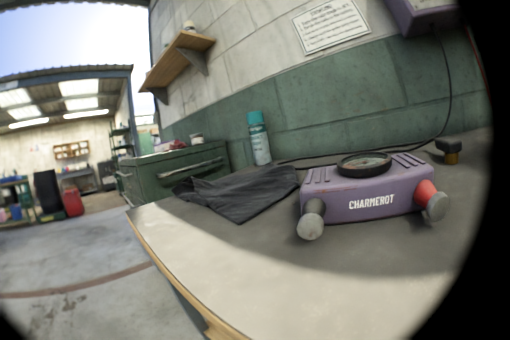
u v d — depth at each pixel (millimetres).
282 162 529
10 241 761
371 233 94
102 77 2816
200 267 131
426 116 197
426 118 198
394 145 280
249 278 105
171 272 125
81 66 2372
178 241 188
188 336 395
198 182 374
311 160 466
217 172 765
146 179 552
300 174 364
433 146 151
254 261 127
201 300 87
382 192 103
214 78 843
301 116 537
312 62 467
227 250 154
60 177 3515
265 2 528
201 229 215
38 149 3426
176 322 489
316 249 114
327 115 463
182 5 974
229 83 771
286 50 526
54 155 3775
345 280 64
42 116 3046
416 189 74
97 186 4735
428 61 153
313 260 102
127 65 3061
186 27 811
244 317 65
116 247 1315
